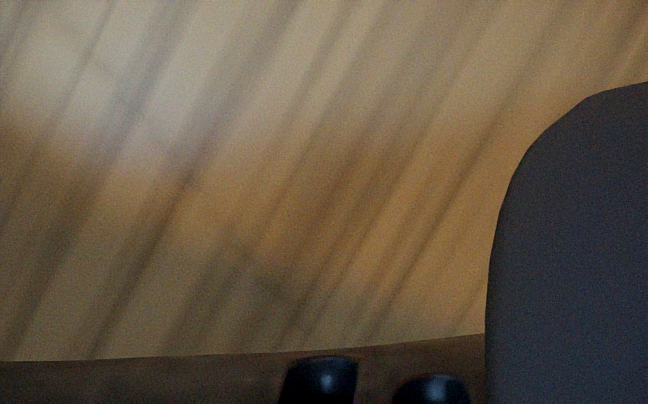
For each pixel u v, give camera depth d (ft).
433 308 0.305
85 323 0.314
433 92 0.293
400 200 0.300
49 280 0.312
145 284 0.310
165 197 0.304
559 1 0.286
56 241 0.310
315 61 0.294
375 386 0.202
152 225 0.306
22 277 0.313
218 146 0.300
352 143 0.297
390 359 0.212
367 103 0.295
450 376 0.203
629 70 0.288
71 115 0.302
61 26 0.297
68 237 0.309
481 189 0.297
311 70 0.294
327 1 0.290
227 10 0.293
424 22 0.290
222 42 0.295
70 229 0.308
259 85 0.296
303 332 0.309
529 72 0.290
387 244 0.302
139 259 0.309
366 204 0.300
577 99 0.290
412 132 0.296
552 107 0.291
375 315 0.307
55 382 0.212
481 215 0.299
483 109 0.293
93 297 0.312
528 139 0.294
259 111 0.298
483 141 0.295
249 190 0.302
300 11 0.291
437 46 0.291
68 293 0.312
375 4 0.290
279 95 0.296
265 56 0.295
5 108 0.303
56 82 0.300
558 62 0.289
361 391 0.201
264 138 0.299
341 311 0.307
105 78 0.299
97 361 0.223
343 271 0.305
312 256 0.305
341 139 0.297
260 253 0.305
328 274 0.305
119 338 0.314
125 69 0.298
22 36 0.298
